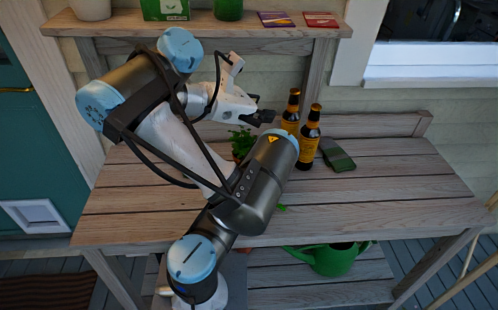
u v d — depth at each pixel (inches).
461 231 32.89
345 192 33.28
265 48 31.05
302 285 48.94
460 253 65.34
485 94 40.18
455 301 57.40
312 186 33.78
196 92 19.80
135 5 28.99
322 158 37.49
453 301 57.45
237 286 26.55
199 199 31.72
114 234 28.13
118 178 33.56
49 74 32.68
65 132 38.50
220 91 21.58
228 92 21.79
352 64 34.83
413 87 36.92
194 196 32.01
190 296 21.03
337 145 38.73
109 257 31.18
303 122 38.35
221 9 25.58
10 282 56.51
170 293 23.99
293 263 51.29
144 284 47.55
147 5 24.74
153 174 34.25
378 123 39.59
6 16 28.39
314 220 30.23
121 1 28.68
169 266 19.51
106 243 27.40
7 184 51.74
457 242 34.06
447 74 37.93
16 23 28.78
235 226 14.37
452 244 34.62
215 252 21.03
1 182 51.28
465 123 44.23
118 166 35.01
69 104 35.53
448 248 35.28
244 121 22.24
